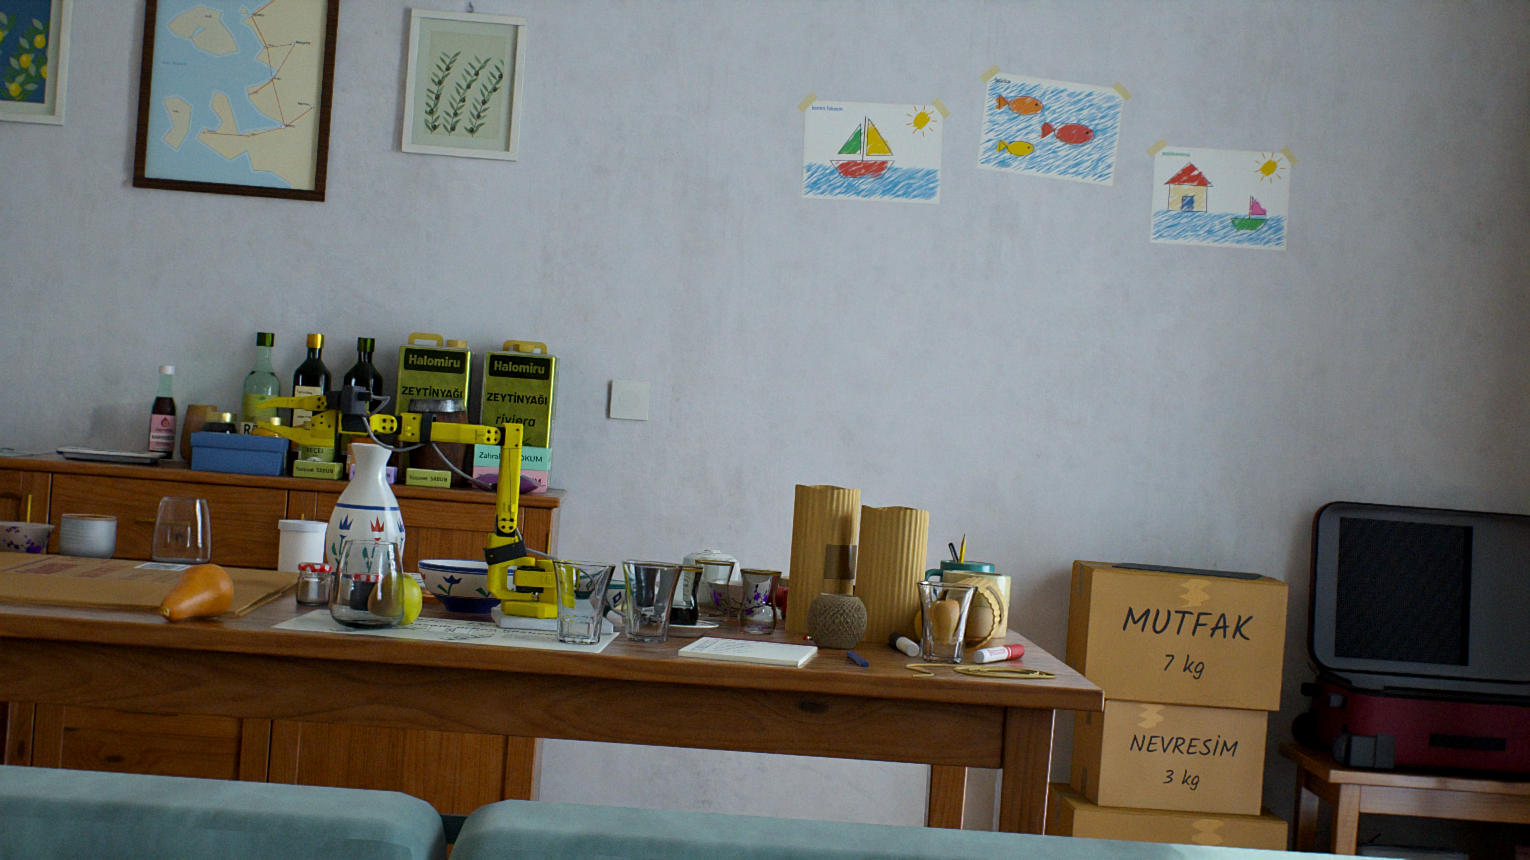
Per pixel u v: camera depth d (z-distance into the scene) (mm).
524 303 5402
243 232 5374
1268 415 5474
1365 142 5476
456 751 4985
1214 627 5114
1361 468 5484
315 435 3252
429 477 5005
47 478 4937
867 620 3454
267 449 4978
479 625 3270
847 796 5444
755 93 5418
